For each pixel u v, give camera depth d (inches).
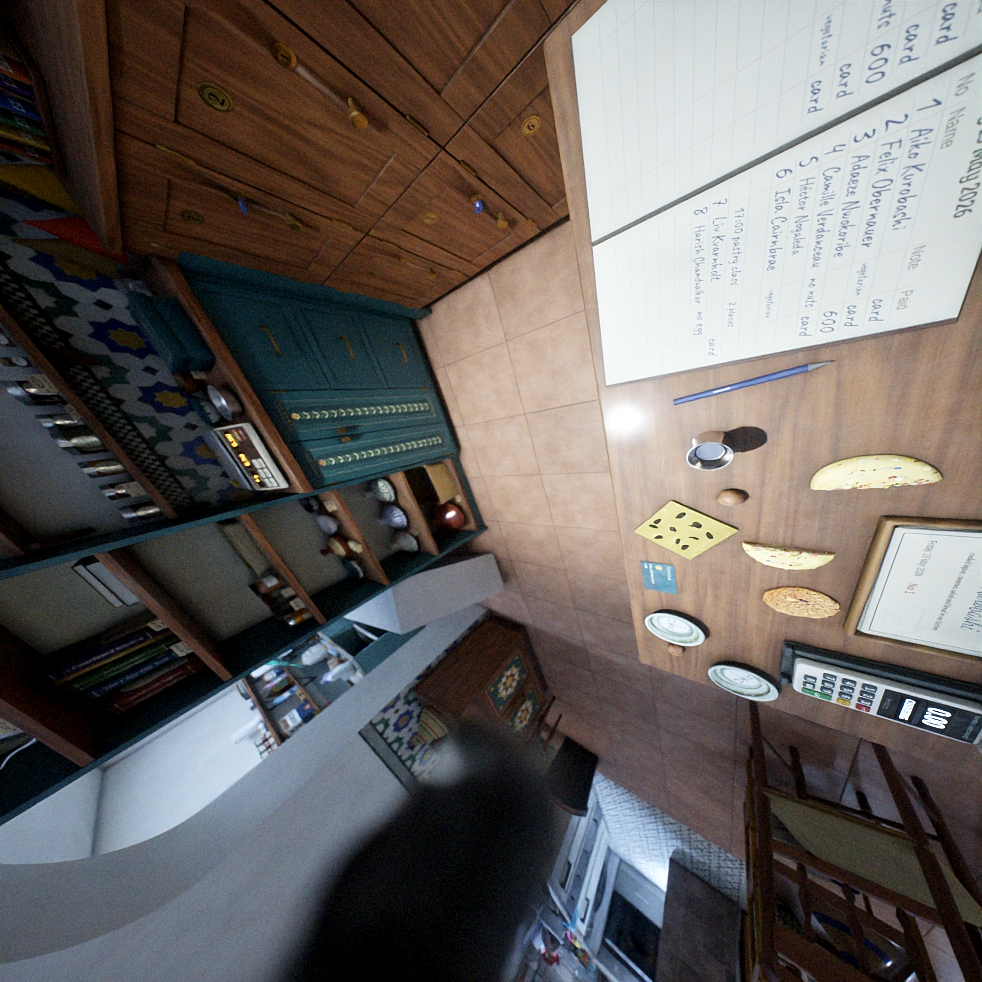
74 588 34.81
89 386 35.72
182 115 18.18
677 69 9.84
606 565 59.69
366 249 33.19
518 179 27.34
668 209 11.51
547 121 22.62
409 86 18.64
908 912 29.66
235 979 47.05
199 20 14.53
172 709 33.37
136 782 89.63
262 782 56.07
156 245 27.24
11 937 33.67
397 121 20.55
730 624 19.29
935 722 14.12
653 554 19.97
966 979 25.45
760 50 8.87
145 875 43.78
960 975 60.04
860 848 37.44
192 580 42.55
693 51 9.51
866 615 14.36
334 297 42.37
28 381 29.61
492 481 66.48
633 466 17.77
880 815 52.30
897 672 14.75
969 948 26.65
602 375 16.26
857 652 15.85
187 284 30.90
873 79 8.15
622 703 80.55
